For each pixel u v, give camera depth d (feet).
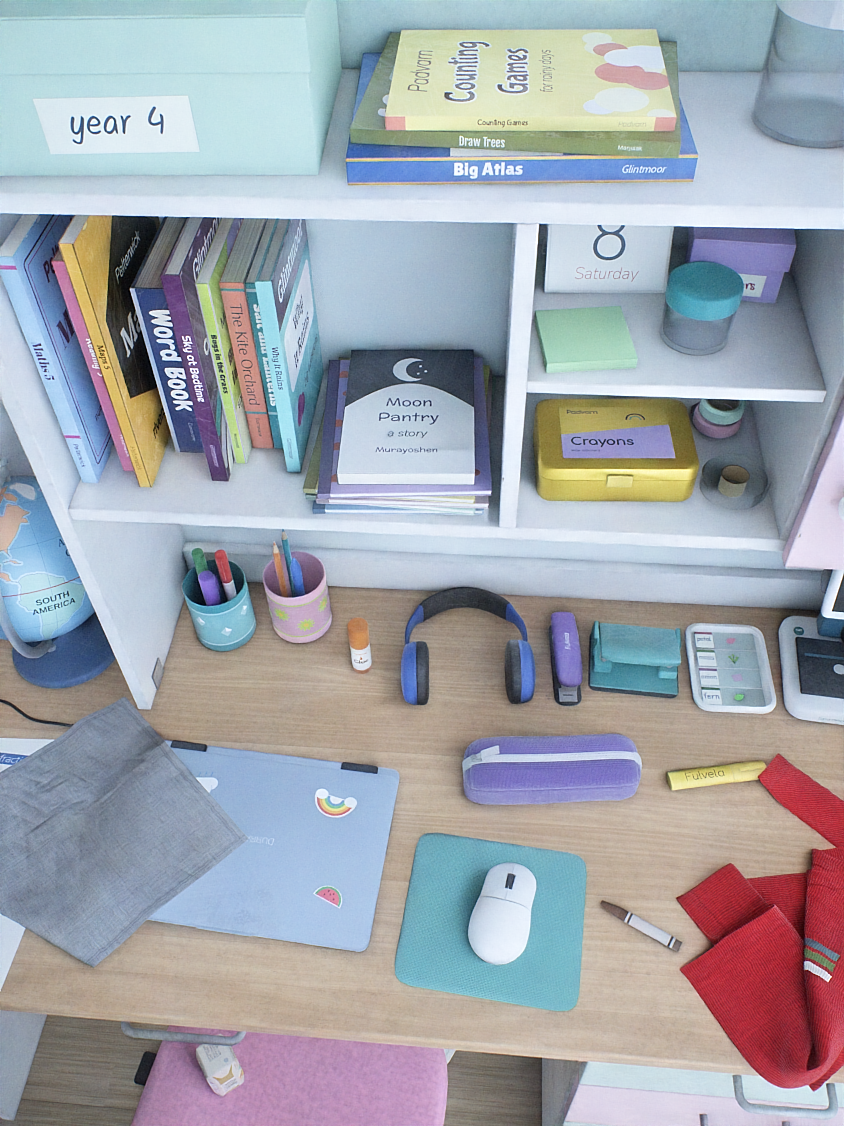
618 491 3.059
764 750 3.839
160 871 3.506
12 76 2.196
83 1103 5.291
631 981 3.285
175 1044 4.236
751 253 2.761
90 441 3.155
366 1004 3.262
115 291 2.830
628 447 3.051
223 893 3.452
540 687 4.062
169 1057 4.204
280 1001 3.276
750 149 2.356
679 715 3.954
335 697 4.060
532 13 2.569
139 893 3.452
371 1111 4.051
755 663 4.101
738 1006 3.213
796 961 3.247
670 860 3.557
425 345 3.466
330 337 3.476
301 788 3.711
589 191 2.249
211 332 2.875
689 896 3.453
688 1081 3.510
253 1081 4.147
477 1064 5.360
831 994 3.133
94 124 2.268
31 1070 5.407
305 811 3.648
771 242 2.733
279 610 4.092
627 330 2.757
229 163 2.324
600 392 2.680
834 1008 3.102
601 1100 3.822
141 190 2.314
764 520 3.034
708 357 2.720
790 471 2.901
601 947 3.361
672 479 3.012
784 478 2.957
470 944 3.373
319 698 4.059
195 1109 4.072
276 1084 4.139
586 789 3.597
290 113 2.226
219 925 3.384
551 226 2.843
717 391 2.643
